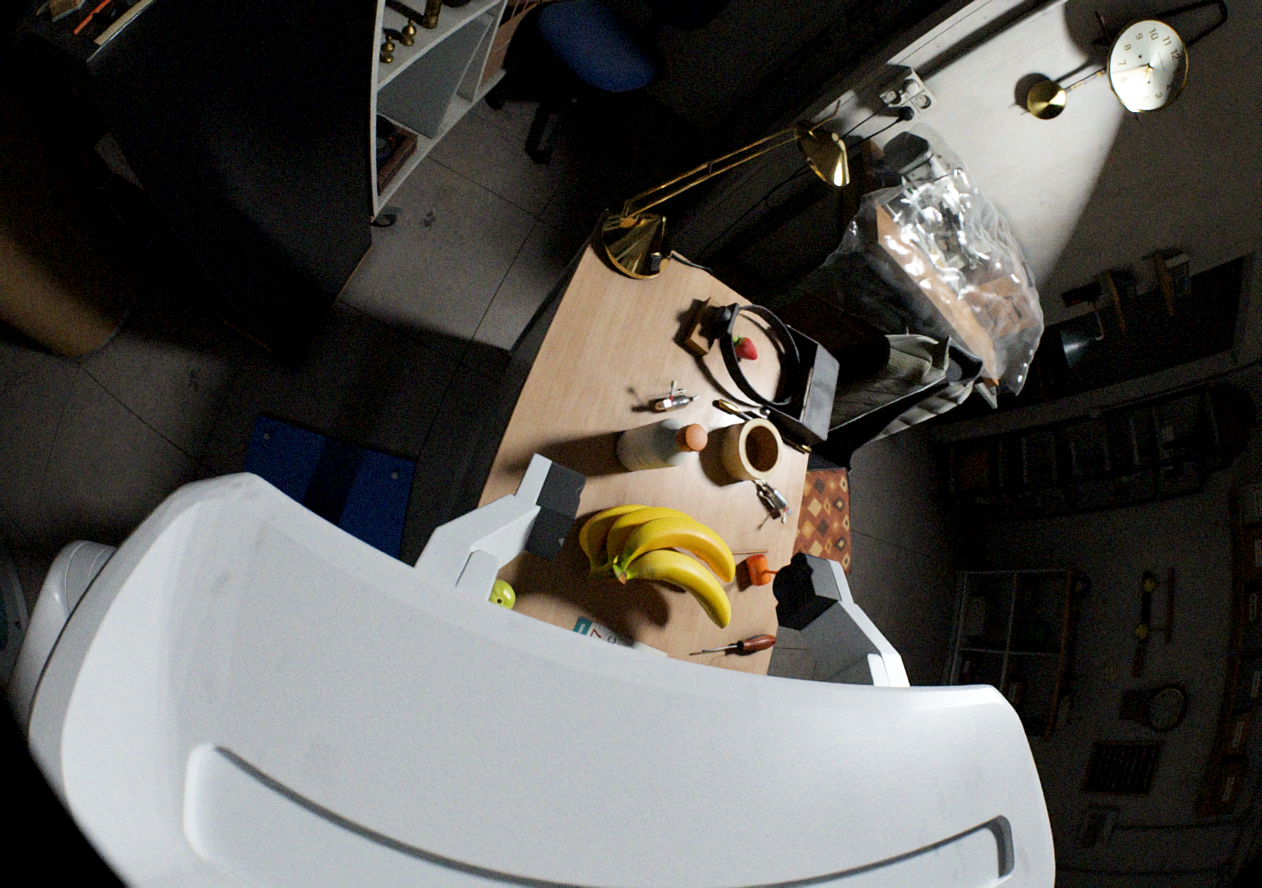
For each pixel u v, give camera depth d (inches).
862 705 2.58
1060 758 55.25
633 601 20.51
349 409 37.48
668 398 23.82
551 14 43.23
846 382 34.97
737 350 27.89
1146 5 13.91
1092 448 83.41
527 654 2.01
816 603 4.09
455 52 36.18
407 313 43.38
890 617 78.68
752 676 2.57
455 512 33.69
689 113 76.77
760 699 2.38
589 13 47.45
